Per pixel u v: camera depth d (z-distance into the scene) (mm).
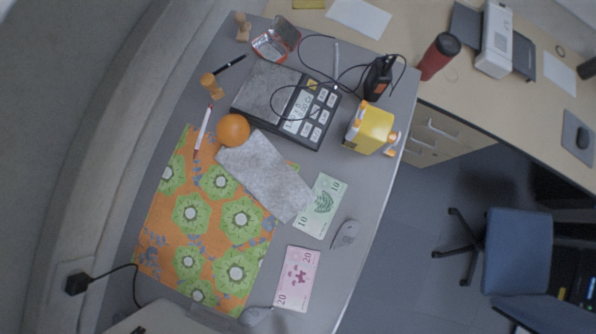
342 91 540
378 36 735
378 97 502
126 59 322
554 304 712
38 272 277
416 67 694
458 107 698
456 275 1318
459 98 703
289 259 482
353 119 435
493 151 1424
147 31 329
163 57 384
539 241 895
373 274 1334
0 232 220
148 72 365
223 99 542
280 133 491
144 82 366
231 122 457
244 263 489
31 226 269
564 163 666
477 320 1269
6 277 236
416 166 1355
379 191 506
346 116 531
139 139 467
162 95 485
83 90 295
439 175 1408
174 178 516
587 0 511
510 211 924
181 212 504
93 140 307
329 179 505
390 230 1368
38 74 219
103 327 468
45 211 290
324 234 491
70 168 299
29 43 192
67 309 327
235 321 472
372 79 458
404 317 1291
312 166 516
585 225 1229
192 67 547
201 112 538
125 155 388
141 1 321
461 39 699
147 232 500
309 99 501
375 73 437
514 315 698
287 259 482
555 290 1060
